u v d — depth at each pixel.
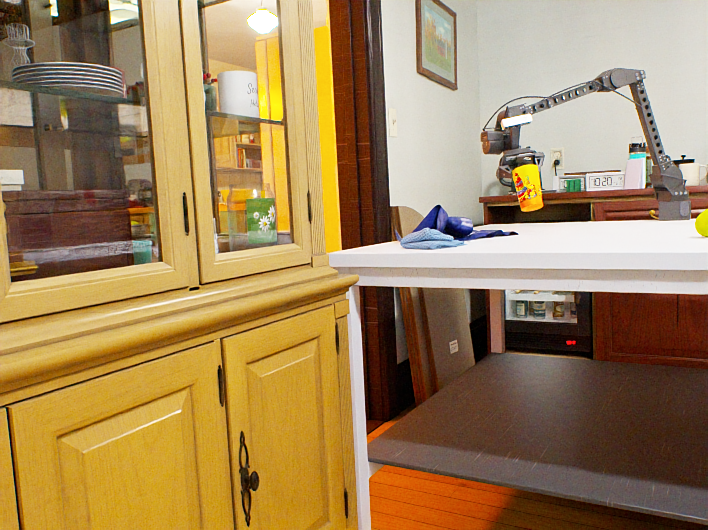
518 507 1.774
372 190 2.424
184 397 0.987
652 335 2.728
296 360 1.245
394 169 2.592
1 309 0.765
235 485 1.086
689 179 2.774
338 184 2.492
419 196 2.814
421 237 1.492
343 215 2.497
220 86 1.287
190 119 1.040
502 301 2.587
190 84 1.038
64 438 0.807
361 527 1.576
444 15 3.018
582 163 3.286
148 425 0.917
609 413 1.822
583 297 2.891
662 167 2.149
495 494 1.858
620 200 2.749
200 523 1.023
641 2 3.067
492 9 3.427
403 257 1.421
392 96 2.571
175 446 0.963
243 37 6.890
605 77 2.073
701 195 2.593
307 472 1.278
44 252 0.877
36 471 0.764
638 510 1.280
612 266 1.200
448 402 1.993
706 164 3.007
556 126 3.330
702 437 1.614
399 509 1.798
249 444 1.116
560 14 3.257
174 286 1.010
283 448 1.206
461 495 1.863
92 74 0.947
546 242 1.508
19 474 0.747
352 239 2.476
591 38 3.196
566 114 3.298
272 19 5.423
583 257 1.225
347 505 1.408
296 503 1.245
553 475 1.441
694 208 2.595
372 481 1.986
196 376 1.000
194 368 0.996
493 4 3.421
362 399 1.571
